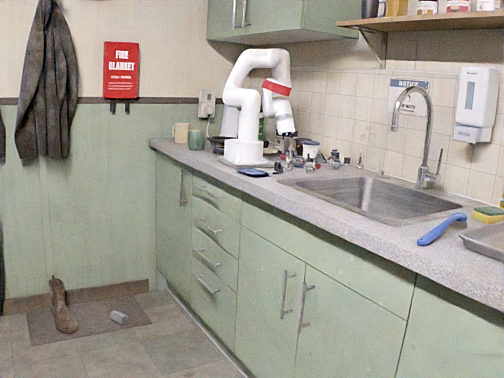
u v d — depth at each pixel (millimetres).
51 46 1874
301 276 1314
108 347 1941
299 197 1300
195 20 2316
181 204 2097
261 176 1541
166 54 2277
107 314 2227
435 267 849
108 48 2070
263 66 1767
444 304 877
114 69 2112
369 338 1077
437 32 1468
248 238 1571
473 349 816
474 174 1389
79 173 2175
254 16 1908
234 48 2480
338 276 1170
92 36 2049
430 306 909
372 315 1065
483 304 796
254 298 1566
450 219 1028
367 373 1087
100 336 2022
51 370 1721
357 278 1106
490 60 1305
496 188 1321
